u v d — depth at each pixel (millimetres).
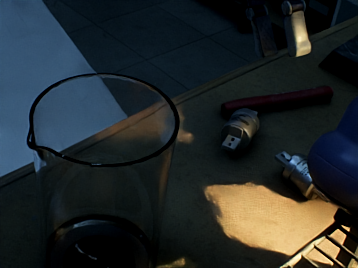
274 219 495
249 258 460
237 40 2427
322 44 740
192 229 477
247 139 545
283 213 502
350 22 801
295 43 465
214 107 608
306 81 667
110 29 2383
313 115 618
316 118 614
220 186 519
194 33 2431
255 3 507
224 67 2254
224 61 2288
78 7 2501
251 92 637
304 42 468
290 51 471
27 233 453
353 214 380
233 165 542
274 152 563
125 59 2221
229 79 652
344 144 377
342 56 723
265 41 511
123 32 2375
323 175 380
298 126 600
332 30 774
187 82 2147
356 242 403
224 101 618
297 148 572
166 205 494
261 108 604
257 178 532
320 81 671
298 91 623
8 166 729
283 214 501
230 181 525
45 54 934
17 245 443
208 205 500
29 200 480
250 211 500
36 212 471
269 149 566
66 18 2417
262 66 681
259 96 607
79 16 2441
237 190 518
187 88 2118
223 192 514
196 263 450
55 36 980
